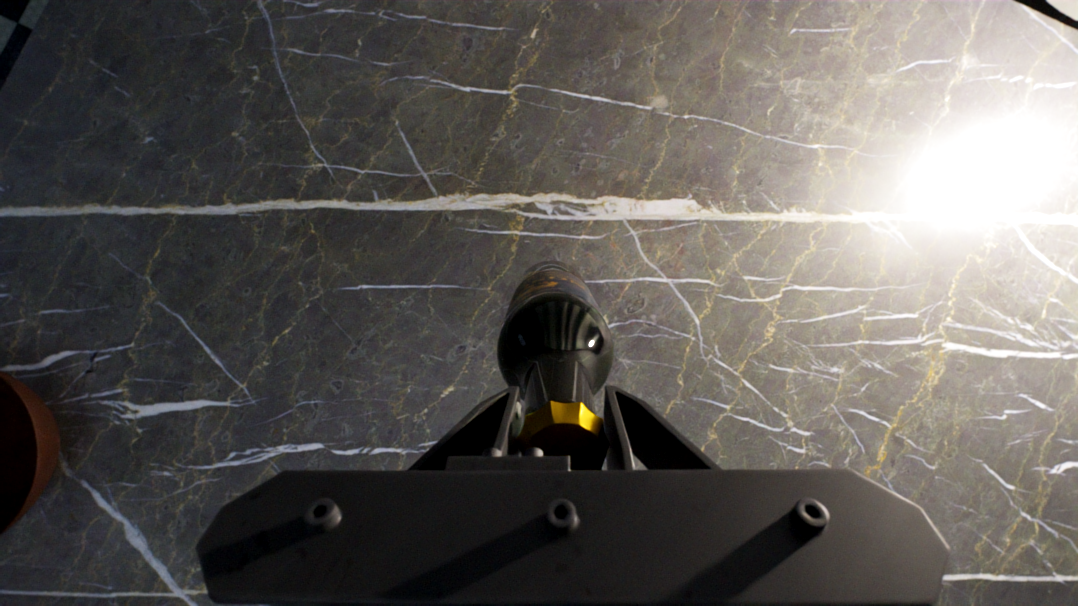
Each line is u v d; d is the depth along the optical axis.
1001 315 0.436
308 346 0.430
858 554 0.060
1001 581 0.423
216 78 0.442
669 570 0.059
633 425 0.134
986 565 0.424
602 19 0.448
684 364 0.432
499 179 0.439
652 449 0.129
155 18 0.445
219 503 0.422
